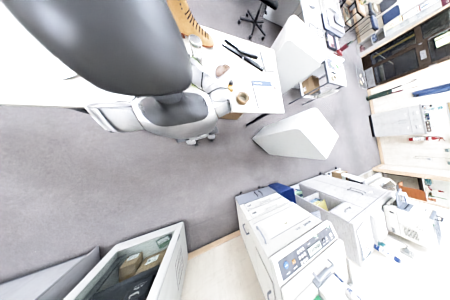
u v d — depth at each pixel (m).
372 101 3.393
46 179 0.810
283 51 0.874
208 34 0.615
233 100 0.700
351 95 2.985
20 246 0.741
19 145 0.776
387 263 0.870
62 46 0.057
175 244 0.832
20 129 0.784
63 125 0.867
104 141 0.952
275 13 1.824
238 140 1.477
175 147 1.167
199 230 1.188
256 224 0.813
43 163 0.811
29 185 0.778
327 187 1.500
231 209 1.352
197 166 1.239
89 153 0.910
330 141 0.870
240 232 1.261
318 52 0.919
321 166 2.161
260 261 0.674
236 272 0.920
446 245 0.953
